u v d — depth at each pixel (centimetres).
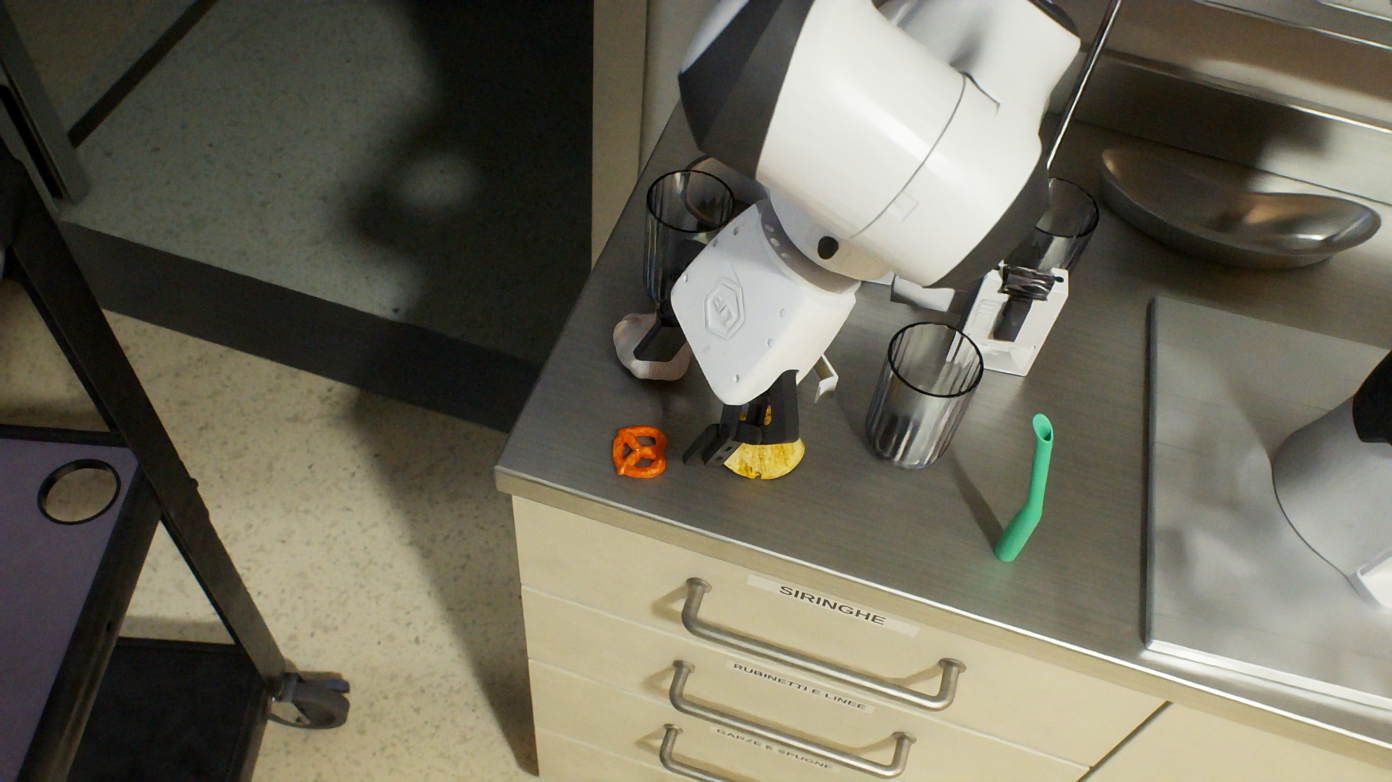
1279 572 81.6
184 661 143.6
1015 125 53.8
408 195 219.3
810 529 81.6
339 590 171.8
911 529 82.3
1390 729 76.8
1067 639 78.5
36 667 93.9
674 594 92.0
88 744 136.8
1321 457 81.9
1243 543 82.7
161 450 105.2
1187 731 84.8
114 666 142.4
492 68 242.4
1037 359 92.5
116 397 95.6
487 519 180.9
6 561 98.9
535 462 82.7
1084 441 88.3
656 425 85.5
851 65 51.0
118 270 202.3
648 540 86.2
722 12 52.2
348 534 177.2
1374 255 103.2
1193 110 105.6
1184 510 83.9
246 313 199.5
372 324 200.7
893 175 52.3
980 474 85.6
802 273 68.1
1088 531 83.6
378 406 191.2
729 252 72.3
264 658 140.2
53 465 104.6
